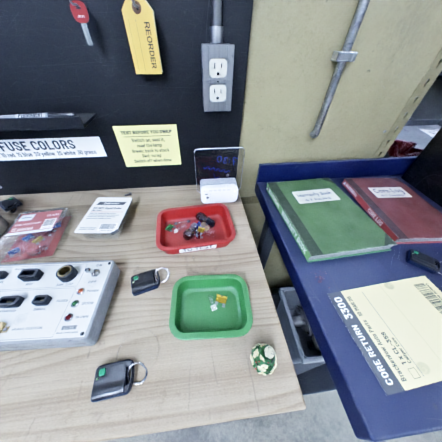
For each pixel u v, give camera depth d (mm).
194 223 439
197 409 244
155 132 469
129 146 486
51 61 360
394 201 514
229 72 358
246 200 696
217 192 502
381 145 598
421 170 568
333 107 503
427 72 469
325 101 475
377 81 471
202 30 353
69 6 316
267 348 241
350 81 465
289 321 830
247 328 283
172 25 344
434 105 2684
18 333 269
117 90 402
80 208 511
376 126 553
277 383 263
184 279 337
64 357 281
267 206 525
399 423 237
